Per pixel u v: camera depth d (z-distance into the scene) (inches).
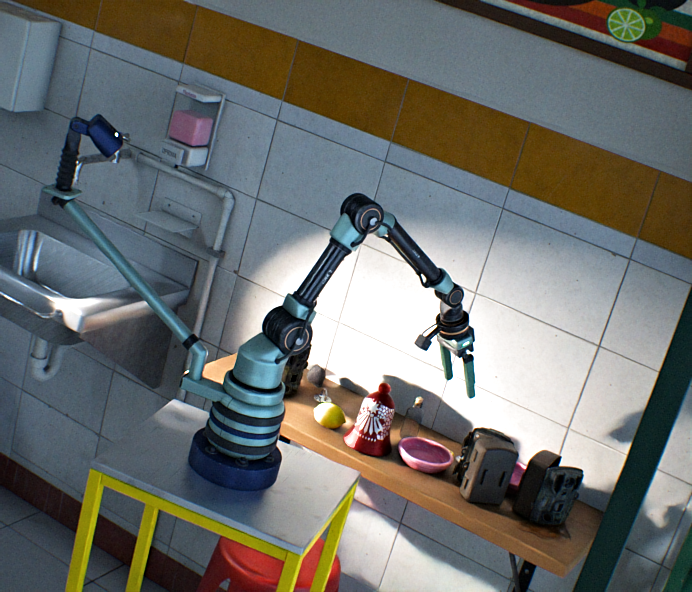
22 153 130.47
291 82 112.62
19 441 137.50
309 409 107.68
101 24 122.49
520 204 103.45
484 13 101.80
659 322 99.00
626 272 99.76
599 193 99.86
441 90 105.39
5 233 122.41
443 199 106.90
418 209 108.24
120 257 89.05
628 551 103.31
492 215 104.86
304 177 113.48
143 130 121.87
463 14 103.58
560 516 97.86
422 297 109.38
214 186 117.67
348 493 94.65
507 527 96.39
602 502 103.83
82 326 108.12
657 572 102.28
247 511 86.20
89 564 130.22
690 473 99.57
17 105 123.99
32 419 135.88
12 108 123.51
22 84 123.39
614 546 51.72
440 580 112.95
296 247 115.07
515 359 105.86
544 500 97.36
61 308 108.69
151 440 92.29
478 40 103.29
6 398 137.46
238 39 114.70
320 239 113.65
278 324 87.82
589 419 103.30
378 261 111.03
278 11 112.46
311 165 112.91
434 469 101.39
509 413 106.92
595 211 100.27
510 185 103.70
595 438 103.29
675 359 49.14
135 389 127.55
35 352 121.30
